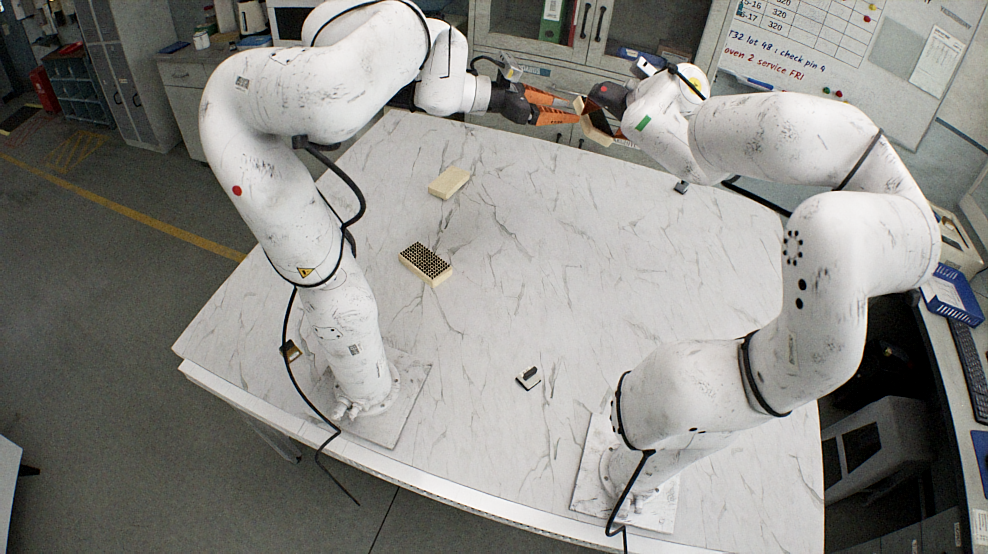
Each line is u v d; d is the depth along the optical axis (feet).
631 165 4.396
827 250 0.749
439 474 2.236
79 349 5.118
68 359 4.964
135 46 6.899
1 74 11.713
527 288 3.179
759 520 2.026
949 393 2.673
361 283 1.833
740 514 2.064
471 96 2.386
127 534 3.549
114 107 8.154
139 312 5.734
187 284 6.198
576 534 2.039
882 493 3.774
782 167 1.004
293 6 5.276
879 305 4.450
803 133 0.928
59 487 3.661
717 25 3.796
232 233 7.037
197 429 4.644
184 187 7.897
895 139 4.668
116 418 4.521
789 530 1.960
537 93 2.677
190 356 2.582
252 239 6.961
